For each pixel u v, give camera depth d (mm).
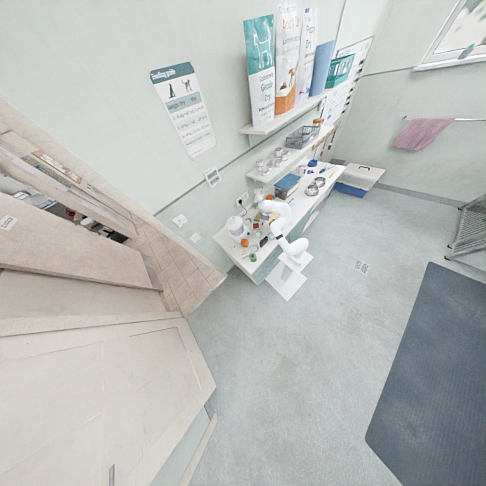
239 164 899
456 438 797
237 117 699
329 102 1258
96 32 309
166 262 2282
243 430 1023
